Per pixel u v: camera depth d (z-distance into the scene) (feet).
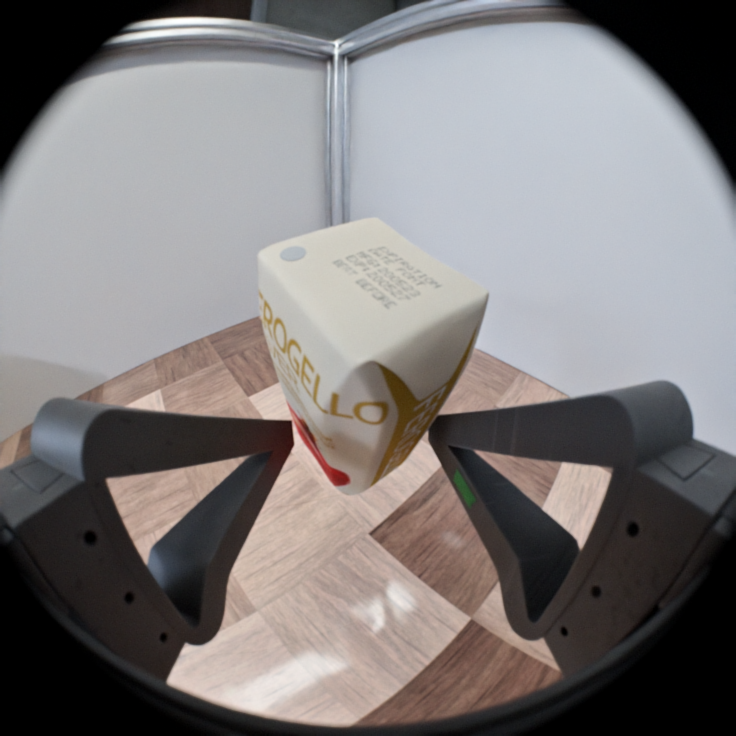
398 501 0.774
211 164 1.126
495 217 1.108
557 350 1.130
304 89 1.179
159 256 1.179
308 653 0.387
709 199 0.303
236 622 0.428
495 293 1.285
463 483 0.215
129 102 0.591
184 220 1.189
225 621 0.423
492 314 1.347
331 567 0.596
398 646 0.409
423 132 1.132
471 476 0.211
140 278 1.147
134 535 0.556
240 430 0.196
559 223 0.891
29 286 0.632
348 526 0.704
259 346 1.502
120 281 1.063
